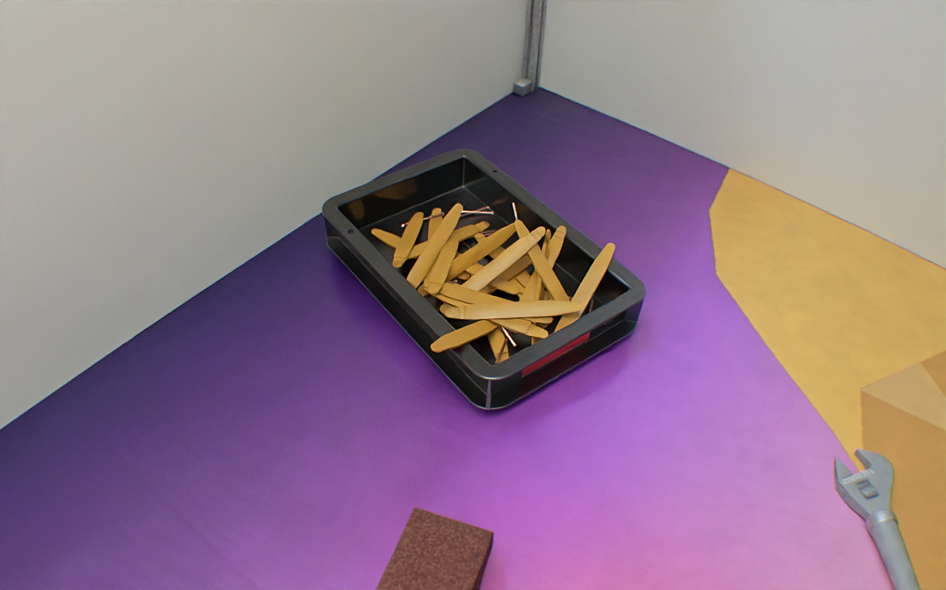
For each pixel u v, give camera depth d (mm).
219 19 648
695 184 947
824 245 870
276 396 694
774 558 585
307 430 668
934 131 773
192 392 693
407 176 845
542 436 670
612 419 685
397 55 861
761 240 872
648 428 678
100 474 625
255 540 589
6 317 609
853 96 816
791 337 762
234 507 610
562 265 803
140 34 593
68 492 610
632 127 1039
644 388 711
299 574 570
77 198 617
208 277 787
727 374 725
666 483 637
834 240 877
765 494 628
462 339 664
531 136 1014
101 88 588
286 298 785
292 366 720
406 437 666
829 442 667
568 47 1038
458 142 998
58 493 609
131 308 721
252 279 804
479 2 934
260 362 722
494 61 1022
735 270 833
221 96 691
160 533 589
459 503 620
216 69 672
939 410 694
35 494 606
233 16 658
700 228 884
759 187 948
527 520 610
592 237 867
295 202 842
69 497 607
